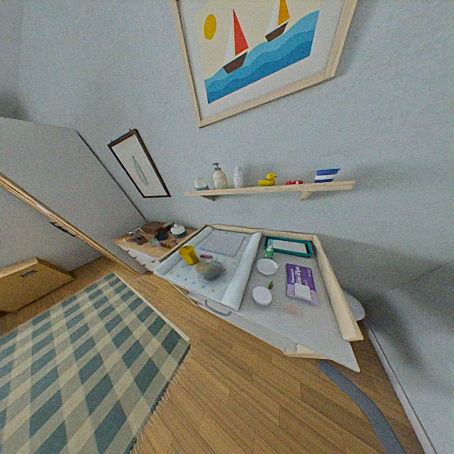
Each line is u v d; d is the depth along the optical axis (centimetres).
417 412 51.1
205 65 40.3
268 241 70.9
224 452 51.1
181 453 52.1
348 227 56.9
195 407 62.0
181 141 62.8
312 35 29.4
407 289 62.6
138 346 88.2
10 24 56.2
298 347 52.1
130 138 74.4
